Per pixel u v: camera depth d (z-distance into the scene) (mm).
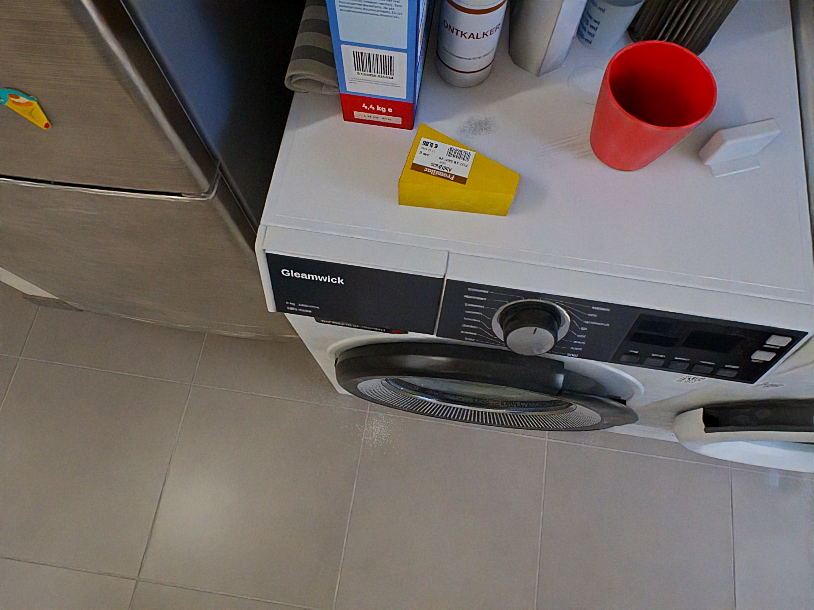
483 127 617
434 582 1237
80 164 600
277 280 605
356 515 1279
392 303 609
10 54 440
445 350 699
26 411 1341
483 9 526
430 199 566
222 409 1350
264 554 1249
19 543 1248
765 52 658
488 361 684
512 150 609
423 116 621
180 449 1319
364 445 1329
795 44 682
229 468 1307
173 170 595
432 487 1301
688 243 576
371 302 613
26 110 508
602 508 1293
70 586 1222
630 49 535
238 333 1301
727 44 661
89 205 699
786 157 612
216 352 1395
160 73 501
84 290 1129
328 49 614
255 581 1232
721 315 557
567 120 622
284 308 643
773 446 1045
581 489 1306
